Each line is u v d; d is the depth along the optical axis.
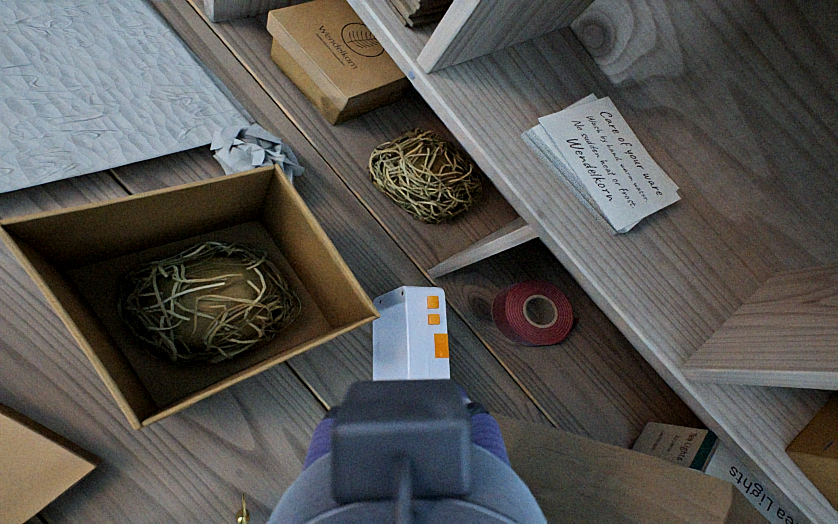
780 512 0.423
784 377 0.248
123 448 0.315
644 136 0.352
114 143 0.351
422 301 0.344
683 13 0.304
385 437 0.105
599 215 0.303
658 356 0.293
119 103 0.361
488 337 0.449
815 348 0.252
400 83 0.436
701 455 0.420
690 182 0.357
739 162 0.331
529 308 0.479
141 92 0.370
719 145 0.332
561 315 0.464
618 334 0.516
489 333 0.450
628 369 0.506
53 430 0.305
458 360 0.428
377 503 0.106
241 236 0.379
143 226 0.300
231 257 0.355
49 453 0.285
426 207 0.445
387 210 0.446
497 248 0.342
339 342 0.389
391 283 0.424
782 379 0.249
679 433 0.455
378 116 0.475
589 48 0.352
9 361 0.307
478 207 0.492
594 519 0.225
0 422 0.281
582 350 0.489
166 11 0.418
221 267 0.343
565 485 0.250
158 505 0.314
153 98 0.372
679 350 0.300
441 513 0.102
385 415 0.109
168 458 0.322
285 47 0.408
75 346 0.320
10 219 0.232
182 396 0.331
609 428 0.472
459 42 0.267
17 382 0.305
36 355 0.312
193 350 0.342
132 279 0.321
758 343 0.280
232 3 0.422
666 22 0.312
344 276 0.297
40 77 0.347
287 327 0.372
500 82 0.309
